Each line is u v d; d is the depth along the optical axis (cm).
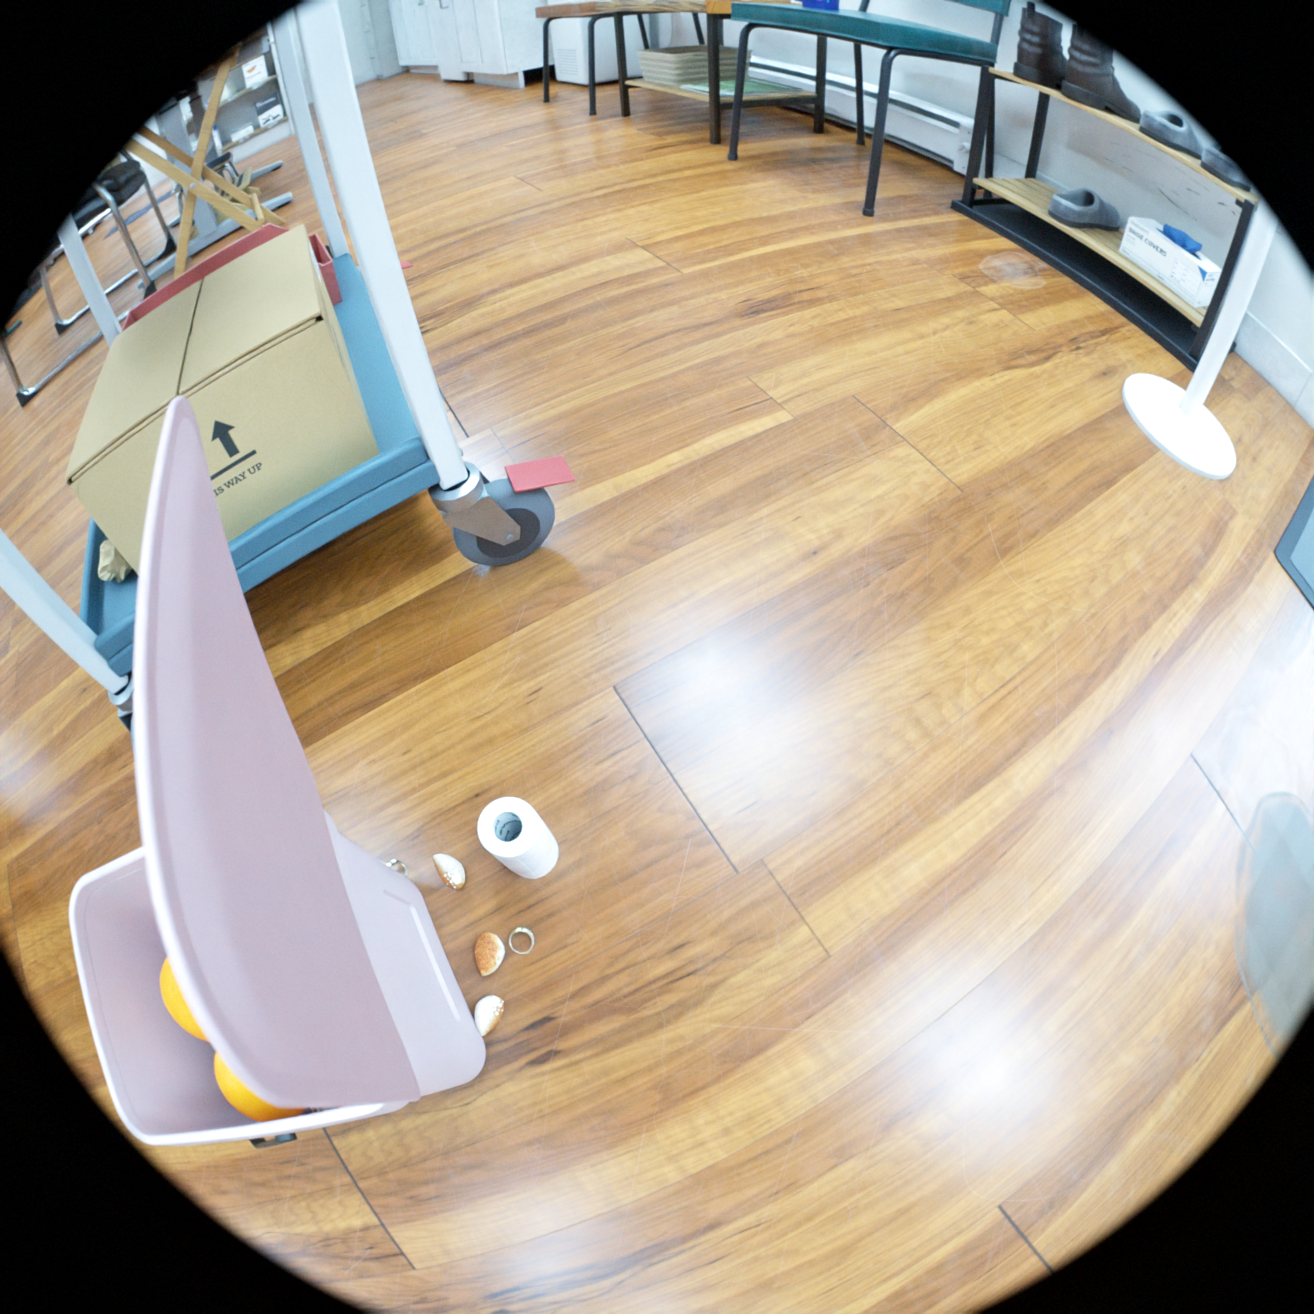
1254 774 49.2
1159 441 73.9
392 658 60.9
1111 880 46.4
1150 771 51.1
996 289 95.4
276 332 38.0
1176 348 87.0
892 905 47.6
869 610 61.6
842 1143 37.7
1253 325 85.1
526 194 122.0
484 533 59.5
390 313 39.1
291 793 22.4
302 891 17.7
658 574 64.6
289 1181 34.0
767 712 56.8
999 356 83.8
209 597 15.3
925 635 60.0
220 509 45.5
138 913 35.5
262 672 23.1
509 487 58.3
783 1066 41.5
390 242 34.9
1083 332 89.6
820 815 51.9
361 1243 31.5
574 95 189.8
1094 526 66.6
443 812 53.0
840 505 68.4
